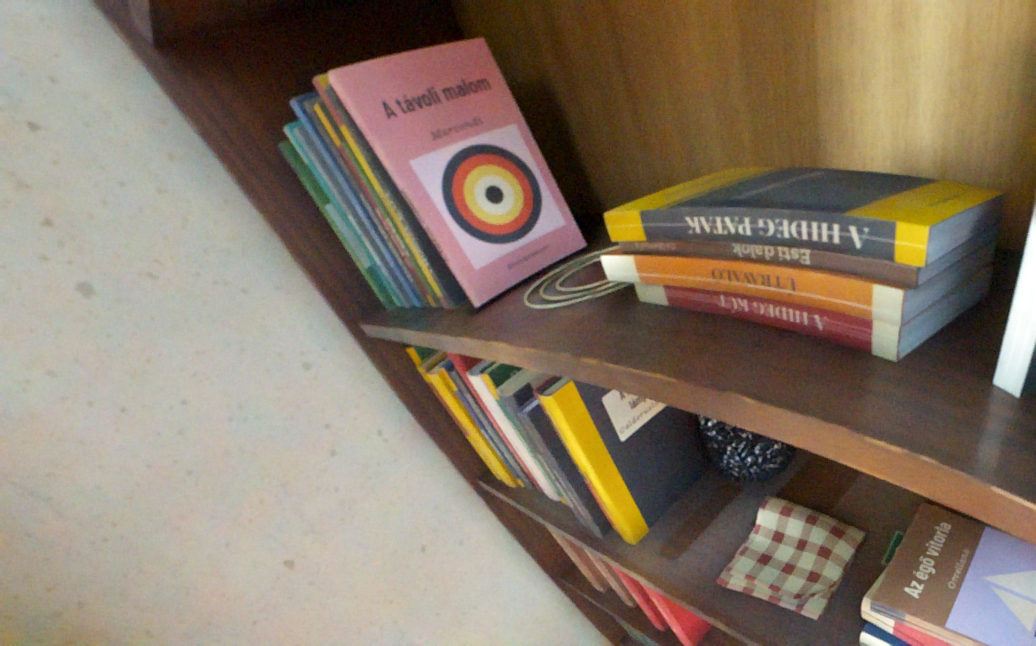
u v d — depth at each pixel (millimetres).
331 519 410
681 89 236
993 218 174
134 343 155
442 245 211
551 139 306
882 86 199
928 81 186
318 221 222
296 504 359
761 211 144
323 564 421
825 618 444
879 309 162
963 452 152
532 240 263
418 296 289
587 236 329
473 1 180
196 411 222
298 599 402
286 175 179
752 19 177
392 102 135
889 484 525
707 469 537
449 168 185
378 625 534
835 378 174
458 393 397
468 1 180
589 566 731
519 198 235
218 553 289
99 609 190
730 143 272
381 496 466
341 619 472
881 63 185
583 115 274
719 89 230
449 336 241
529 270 274
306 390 315
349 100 118
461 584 657
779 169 196
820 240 147
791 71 205
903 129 221
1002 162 216
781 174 186
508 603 771
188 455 230
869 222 133
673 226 163
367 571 488
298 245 219
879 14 157
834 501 513
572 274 269
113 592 199
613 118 272
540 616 863
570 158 323
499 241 242
